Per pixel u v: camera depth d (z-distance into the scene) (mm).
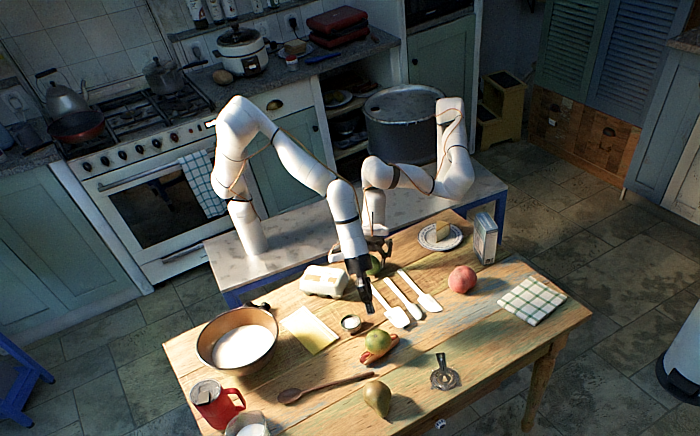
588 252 2759
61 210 2347
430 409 1289
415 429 1360
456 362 1379
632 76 2655
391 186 1390
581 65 2881
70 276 2574
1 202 2202
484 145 3524
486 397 2208
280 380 1399
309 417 1313
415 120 2401
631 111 2751
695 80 2335
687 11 2293
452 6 2758
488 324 1459
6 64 2301
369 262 1290
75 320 2766
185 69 2622
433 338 1445
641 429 2034
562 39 2916
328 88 2982
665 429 2023
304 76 2514
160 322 2730
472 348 1406
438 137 1806
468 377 1343
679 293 2495
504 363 1361
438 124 1755
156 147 2323
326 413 1312
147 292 2877
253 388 1390
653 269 2624
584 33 2771
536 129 3419
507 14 3558
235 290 1716
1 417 2252
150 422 2298
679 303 2453
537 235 2897
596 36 2717
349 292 1606
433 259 1671
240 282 1704
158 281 2817
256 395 1373
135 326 2728
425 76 2929
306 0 2717
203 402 1191
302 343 1473
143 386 2443
